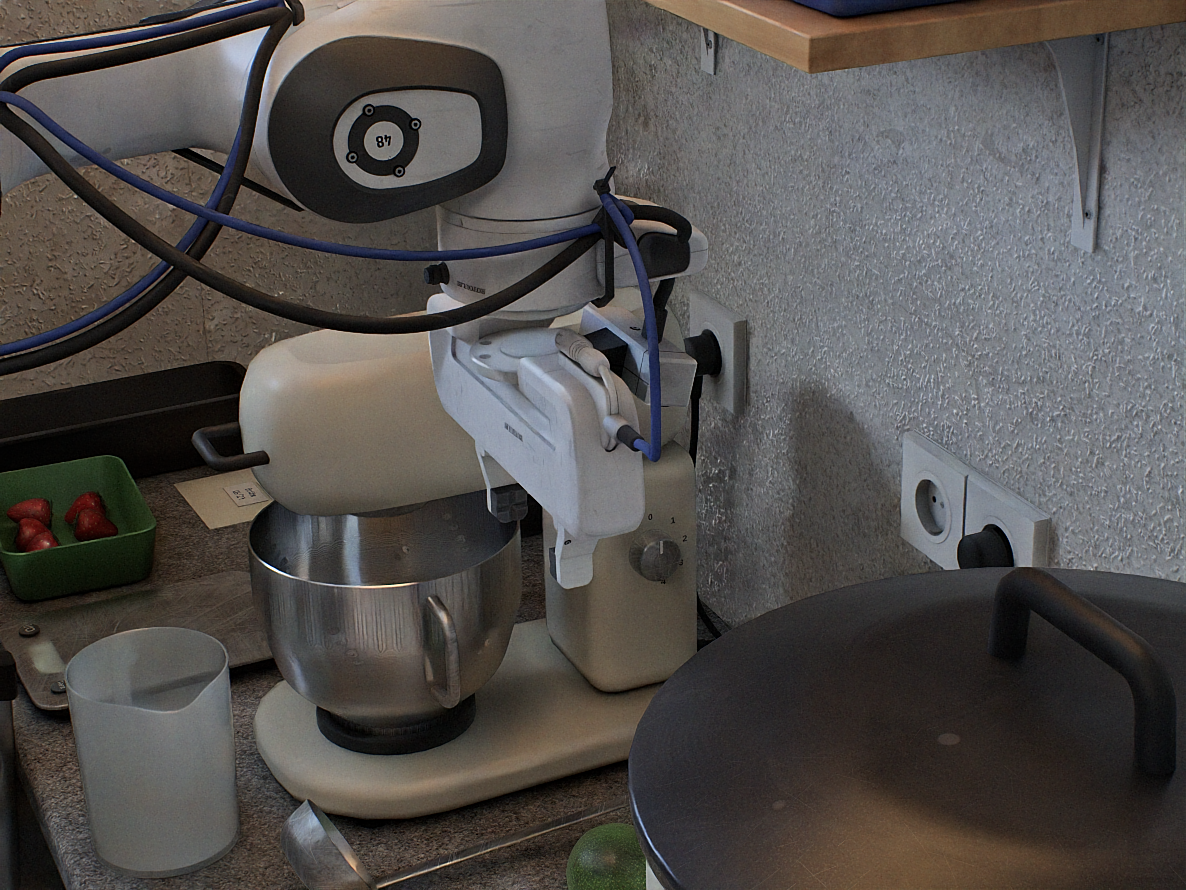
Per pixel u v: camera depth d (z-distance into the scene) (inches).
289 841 60.88
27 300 89.33
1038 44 54.28
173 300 91.87
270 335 94.21
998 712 35.00
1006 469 59.13
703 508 77.28
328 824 63.41
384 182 40.13
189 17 43.48
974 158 57.77
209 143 43.97
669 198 75.13
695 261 44.34
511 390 44.68
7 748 70.71
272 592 64.57
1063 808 32.65
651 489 67.30
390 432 62.78
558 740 67.54
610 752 67.96
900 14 45.75
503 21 40.59
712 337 72.81
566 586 44.94
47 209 88.36
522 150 41.60
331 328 37.92
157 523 85.56
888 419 64.38
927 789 33.25
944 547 61.91
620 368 45.34
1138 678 33.13
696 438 74.16
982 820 32.48
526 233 42.20
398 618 63.44
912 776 33.58
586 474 41.95
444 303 46.55
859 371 65.41
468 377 46.69
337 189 40.04
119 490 85.99
